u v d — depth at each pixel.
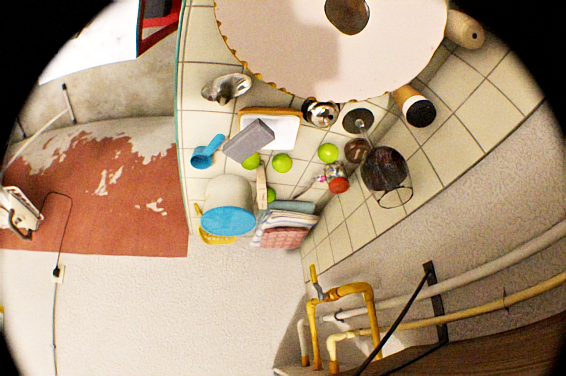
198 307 0.749
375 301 0.518
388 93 0.347
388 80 0.287
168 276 0.755
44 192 0.621
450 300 0.311
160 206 0.856
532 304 0.153
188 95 0.314
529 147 0.146
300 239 0.790
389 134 0.445
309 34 0.213
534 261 0.158
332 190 0.554
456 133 0.273
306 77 0.289
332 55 0.249
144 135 0.982
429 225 0.369
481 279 0.253
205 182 0.566
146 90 0.868
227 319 0.767
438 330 0.321
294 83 0.299
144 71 0.748
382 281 0.499
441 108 0.291
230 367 0.692
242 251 0.902
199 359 0.668
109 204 0.767
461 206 0.295
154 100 0.954
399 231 0.450
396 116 0.405
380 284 0.505
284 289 0.892
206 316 0.745
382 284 0.498
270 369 0.733
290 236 0.763
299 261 0.969
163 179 0.913
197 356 0.670
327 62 0.262
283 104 0.373
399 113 0.395
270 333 0.796
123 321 0.618
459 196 0.298
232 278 0.841
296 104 0.376
